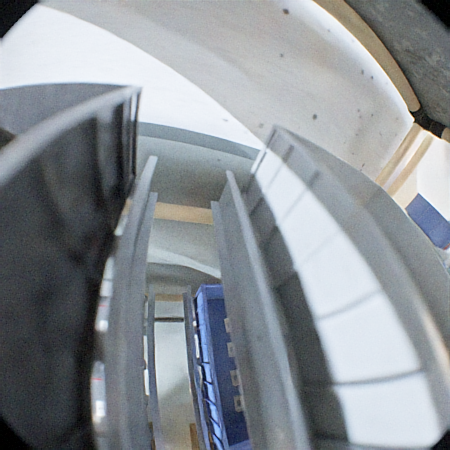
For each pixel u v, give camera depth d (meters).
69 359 0.056
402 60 0.118
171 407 0.528
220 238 0.255
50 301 0.051
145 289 0.602
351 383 0.071
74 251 0.074
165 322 0.822
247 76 0.205
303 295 0.130
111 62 0.147
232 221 0.239
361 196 0.298
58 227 0.059
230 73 0.198
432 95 0.129
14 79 0.090
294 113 0.257
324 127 0.282
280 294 0.157
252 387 0.135
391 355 0.056
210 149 0.285
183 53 0.166
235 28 0.149
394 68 0.136
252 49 0.174
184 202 0.357
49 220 0.052
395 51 0.111
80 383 0.059
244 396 0.127
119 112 0.103
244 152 0.301
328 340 0.098
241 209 0.208
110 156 0.114
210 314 0.490
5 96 0.063
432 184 0.492
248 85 0.215
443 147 0.339
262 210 0.206
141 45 0.143
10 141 0.099
